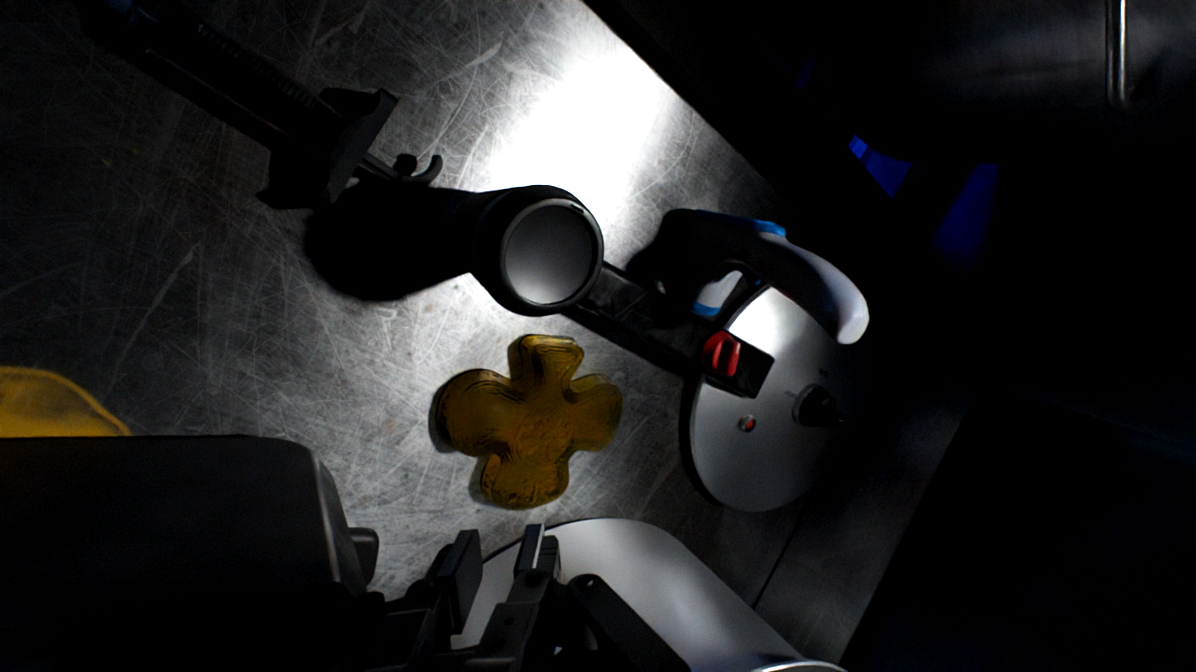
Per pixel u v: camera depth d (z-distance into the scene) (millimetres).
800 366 507
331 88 304
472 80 339
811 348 511
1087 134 370
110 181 268
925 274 601
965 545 517
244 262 303
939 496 549
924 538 543
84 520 215
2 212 252
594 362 431
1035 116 380
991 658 470
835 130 519
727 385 460
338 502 288
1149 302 492
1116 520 451
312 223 314
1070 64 339
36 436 276
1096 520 459
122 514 223
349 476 358
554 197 265
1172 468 440
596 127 387
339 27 299
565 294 284
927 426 561
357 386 347
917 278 606
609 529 447
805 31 665
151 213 278
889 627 533
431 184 341
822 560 580
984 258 563
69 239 265
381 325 346
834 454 586
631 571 398
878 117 471
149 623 175
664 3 406
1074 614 446
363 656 182
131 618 175
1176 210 505
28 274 261
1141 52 310
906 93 433
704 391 475
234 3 275
